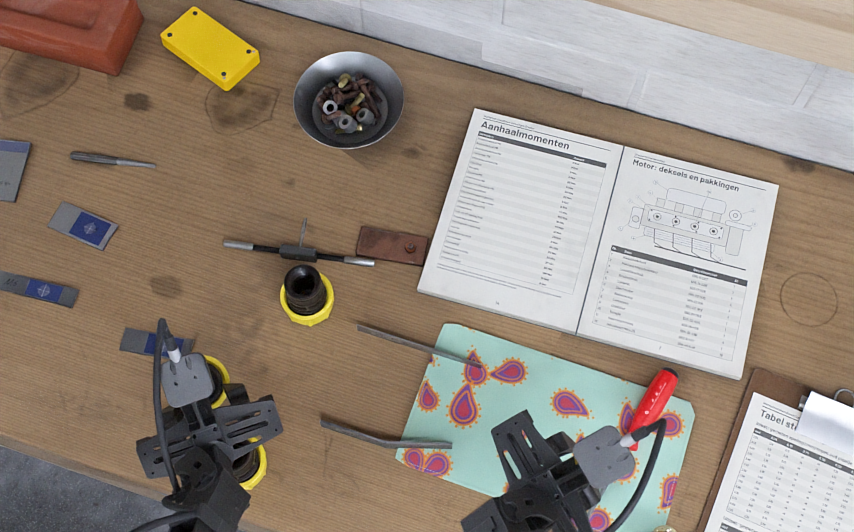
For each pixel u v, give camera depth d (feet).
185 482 3.628
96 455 4.452
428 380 4.534
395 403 4.515
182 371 3.624
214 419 3.711
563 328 4.583
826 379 4.527
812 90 4.486
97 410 4.522
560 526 3.609
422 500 4.365
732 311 4.599
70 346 4.628
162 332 3.559
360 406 4.512
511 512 3.243
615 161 4.870
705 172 4.844
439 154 4.943
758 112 4.734
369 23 5.109
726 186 4.816
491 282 4.664
